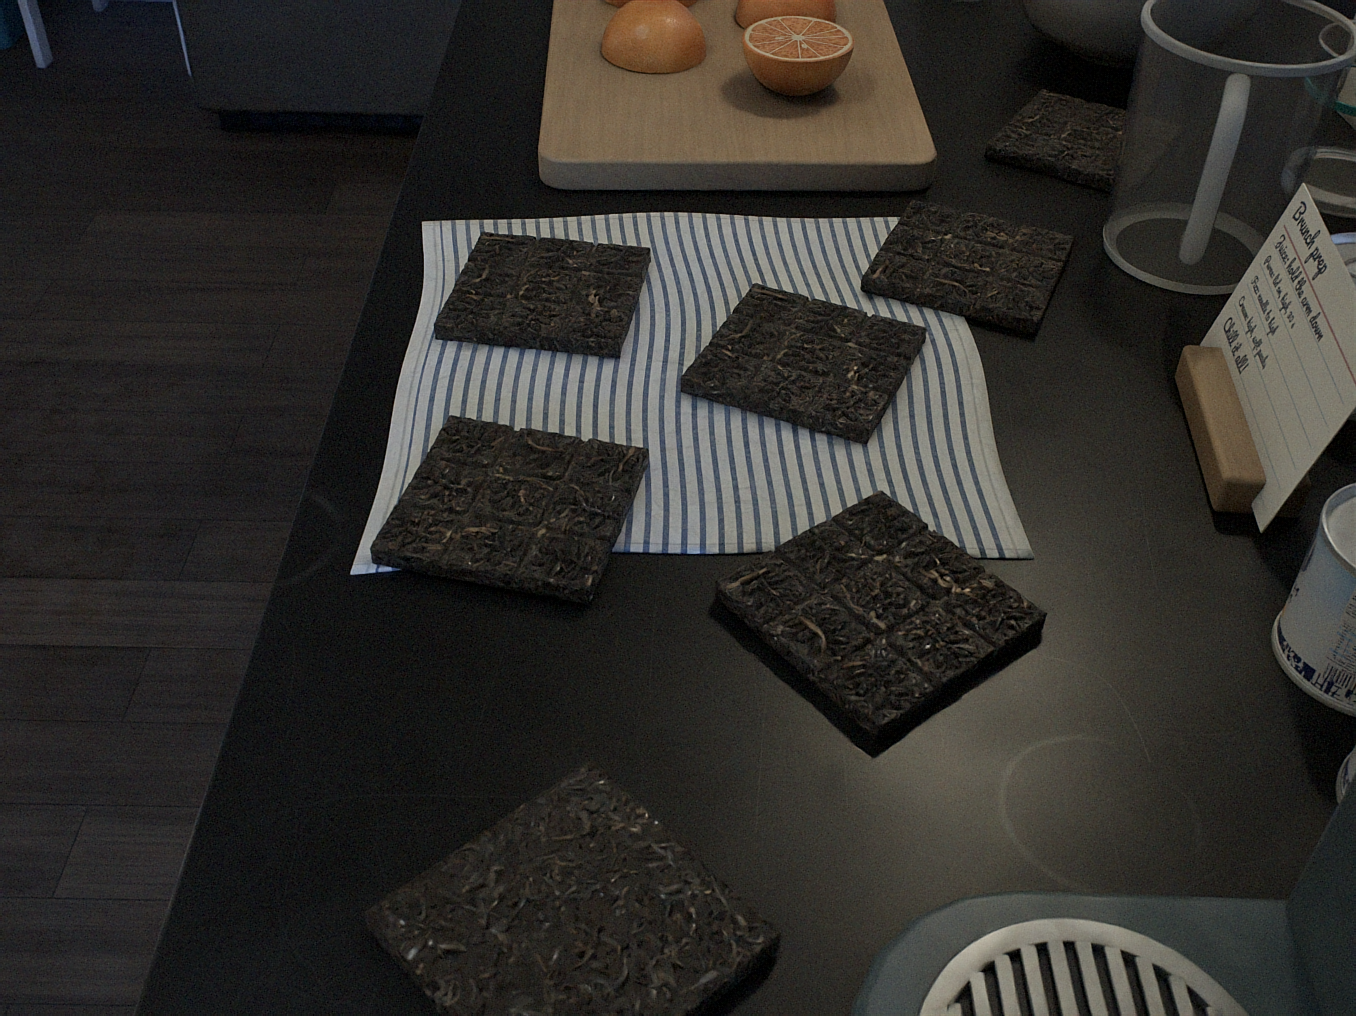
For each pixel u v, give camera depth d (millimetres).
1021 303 770
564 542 617
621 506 636
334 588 609
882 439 694
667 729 553
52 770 1674
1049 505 660
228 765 536
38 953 1492
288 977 470
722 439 692
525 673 574
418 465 671
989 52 1051
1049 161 901
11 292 2449
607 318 750
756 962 470
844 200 877
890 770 540
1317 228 659
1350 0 1144
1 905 1535
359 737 547
